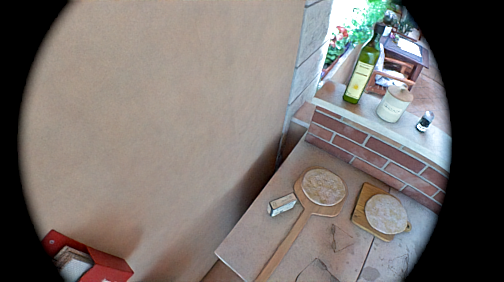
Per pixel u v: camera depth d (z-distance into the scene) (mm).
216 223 984
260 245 714
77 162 283
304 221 749
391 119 627
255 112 726
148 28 277
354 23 2112
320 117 860
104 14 220
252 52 526
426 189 686
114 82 277
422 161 644
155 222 538
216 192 790
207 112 494
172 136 434
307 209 779
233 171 831
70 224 314
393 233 668
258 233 743
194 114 458
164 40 309
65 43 199
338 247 684
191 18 327
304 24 689
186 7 308
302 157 957
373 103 709
